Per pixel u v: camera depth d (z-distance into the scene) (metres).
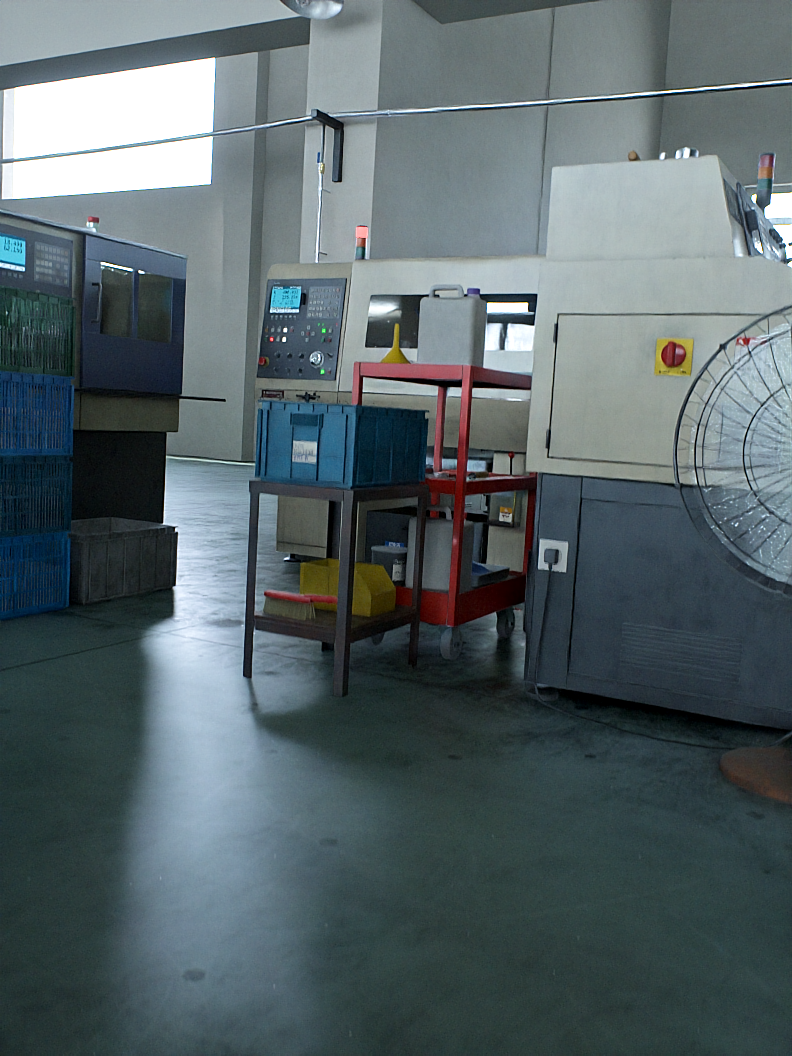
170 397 4.611
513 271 4.237
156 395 4.529
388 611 2.965
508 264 4.247
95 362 4.197
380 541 4.786
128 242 4.288
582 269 2.601
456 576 3.028
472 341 3.037
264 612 2.845
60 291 4.021
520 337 5.054
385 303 4.911
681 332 2.492
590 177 2.617
